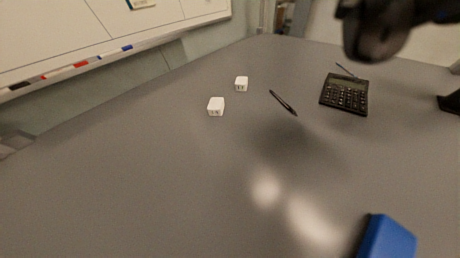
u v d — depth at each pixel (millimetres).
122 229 189
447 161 224
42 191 232
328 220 183
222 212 199
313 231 176
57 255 170
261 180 227
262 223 187
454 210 177
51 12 321
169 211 203
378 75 428
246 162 251
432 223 170
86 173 253
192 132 308
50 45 346
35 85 326
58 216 203
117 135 317
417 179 209
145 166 257
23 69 330
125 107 392
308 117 317
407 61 488
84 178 246
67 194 227
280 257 161
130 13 438
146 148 285
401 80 403
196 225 189
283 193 211
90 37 397
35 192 232
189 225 190
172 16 538
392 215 180
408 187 202
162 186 229
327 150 256
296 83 417
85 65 381
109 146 295
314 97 366
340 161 240
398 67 459
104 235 184
